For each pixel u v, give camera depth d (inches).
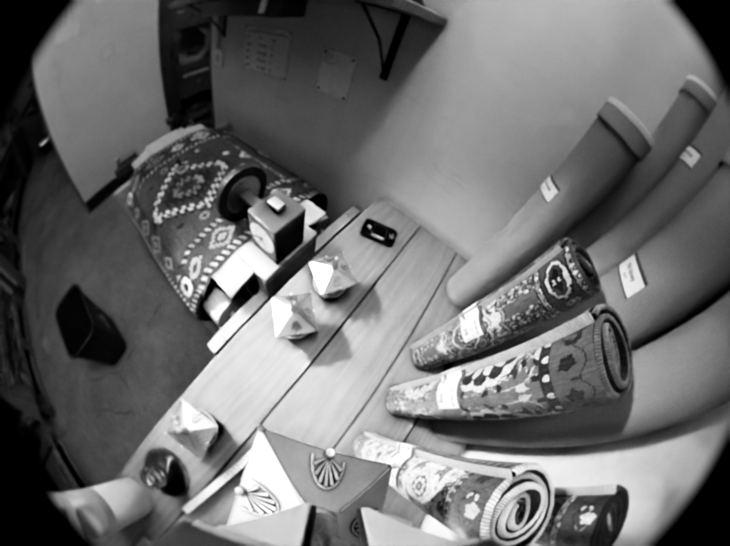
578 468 6.99
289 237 21.54
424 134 22.91
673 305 4.63
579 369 4.54
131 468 8.00
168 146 26.85
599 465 5.86
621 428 4.45
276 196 20.80
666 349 3.83
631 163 8.11
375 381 19.19
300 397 16.90
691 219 3.73
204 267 20.89
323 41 20.19
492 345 12.90
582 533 2.09
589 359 4.32
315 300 21.50
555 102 13.52
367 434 15.55
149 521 5.63
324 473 3.59
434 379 12.68
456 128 20.61
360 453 13.83
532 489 3.58
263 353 17.82
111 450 20.03
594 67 9.20
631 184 9.89
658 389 3.44
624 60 6.79
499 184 21.76
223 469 11.81
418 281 25.64
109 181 46.53
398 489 7.58
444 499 4.81
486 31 12.63
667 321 4.98
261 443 3.72
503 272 19.21
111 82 27.19
